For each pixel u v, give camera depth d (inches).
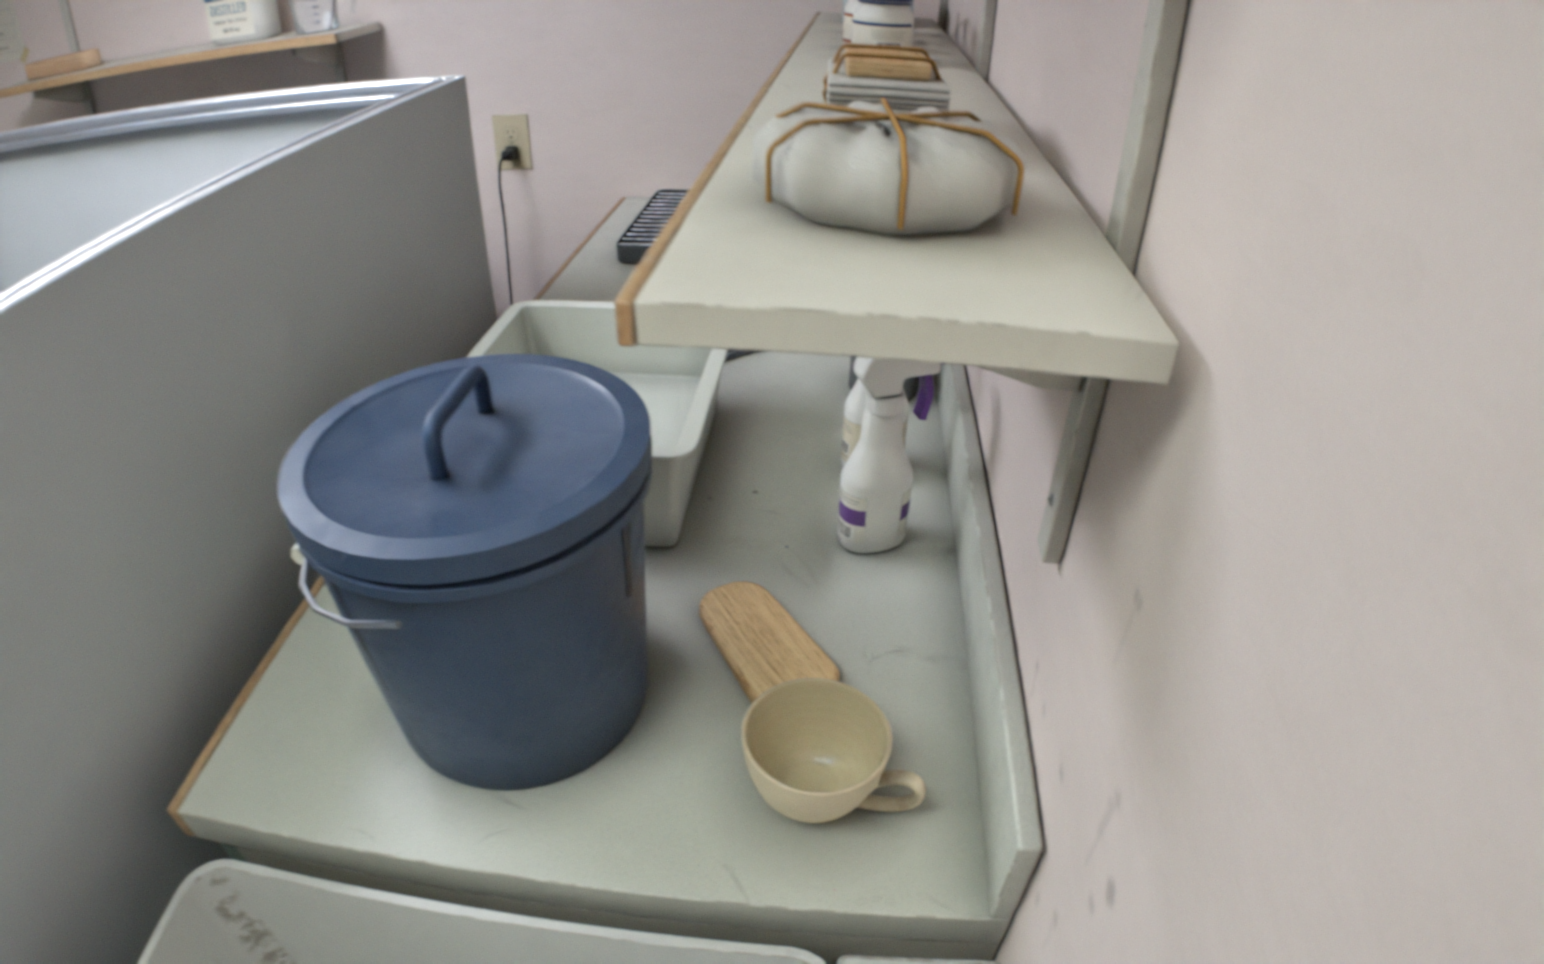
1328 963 7.73
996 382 30.73
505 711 21.41
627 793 24.05
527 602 19.40
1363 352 8.21
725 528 33.96
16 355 18.01
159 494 24.31
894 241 15.04
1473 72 6.11
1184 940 11.33
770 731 24.40
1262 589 10.34
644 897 21.65
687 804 23.87
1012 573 26.05
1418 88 6.95
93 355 20.82
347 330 34.92
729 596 30.03
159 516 24.39
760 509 35.02
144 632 23.90
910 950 22.66
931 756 25.51
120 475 22.47
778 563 32.40
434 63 63.34
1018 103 28.02
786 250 14.43
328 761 24.10
